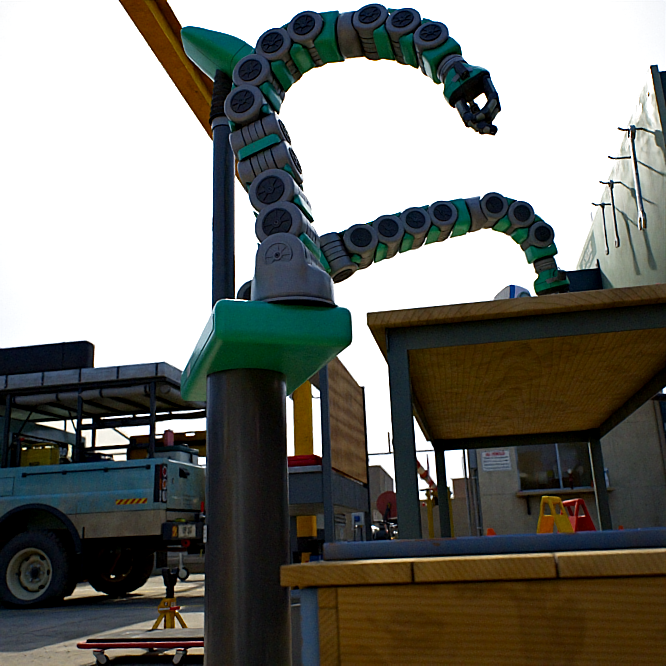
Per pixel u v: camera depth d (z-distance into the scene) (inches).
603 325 44.62
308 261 52.82
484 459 407.18
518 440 98.77
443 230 72.66
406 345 46.56
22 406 305.55
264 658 51.53
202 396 66.90
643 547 23.67
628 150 64.28
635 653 19.83
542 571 20.77
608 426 88.31
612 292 43.97
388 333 46.98
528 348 53.67
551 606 20.62
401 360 46.34
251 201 55.12
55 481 259.54
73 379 268.99
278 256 52.18
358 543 25.84
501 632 20.75
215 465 55.72
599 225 79.45
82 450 261.62
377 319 46.23
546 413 82.70
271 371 58.02
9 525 262.41
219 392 57.11
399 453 44.76
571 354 56.04
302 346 51.65
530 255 74.00
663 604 19.98
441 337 46.29
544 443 98.04
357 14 57.64
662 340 53.11
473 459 410.73
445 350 53.19
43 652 132.43
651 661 19.69
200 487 288.43
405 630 21.36
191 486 279.25
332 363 149.10
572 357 57.01
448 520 96.46
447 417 82.40
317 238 56.74
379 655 21.35
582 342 52.67
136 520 249.82
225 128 65.12
